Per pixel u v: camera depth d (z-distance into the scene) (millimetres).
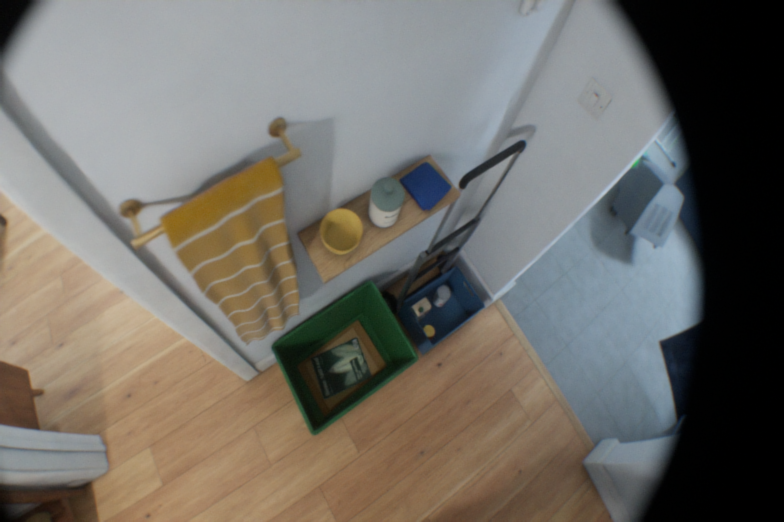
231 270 737
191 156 576
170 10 385
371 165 924
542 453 1663
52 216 477
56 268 2079
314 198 889
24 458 1133
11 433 1123
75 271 2068
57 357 1873
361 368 1809
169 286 809
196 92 492
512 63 914
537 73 1042
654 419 1682
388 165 975
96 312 1970
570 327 1895
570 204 1167
